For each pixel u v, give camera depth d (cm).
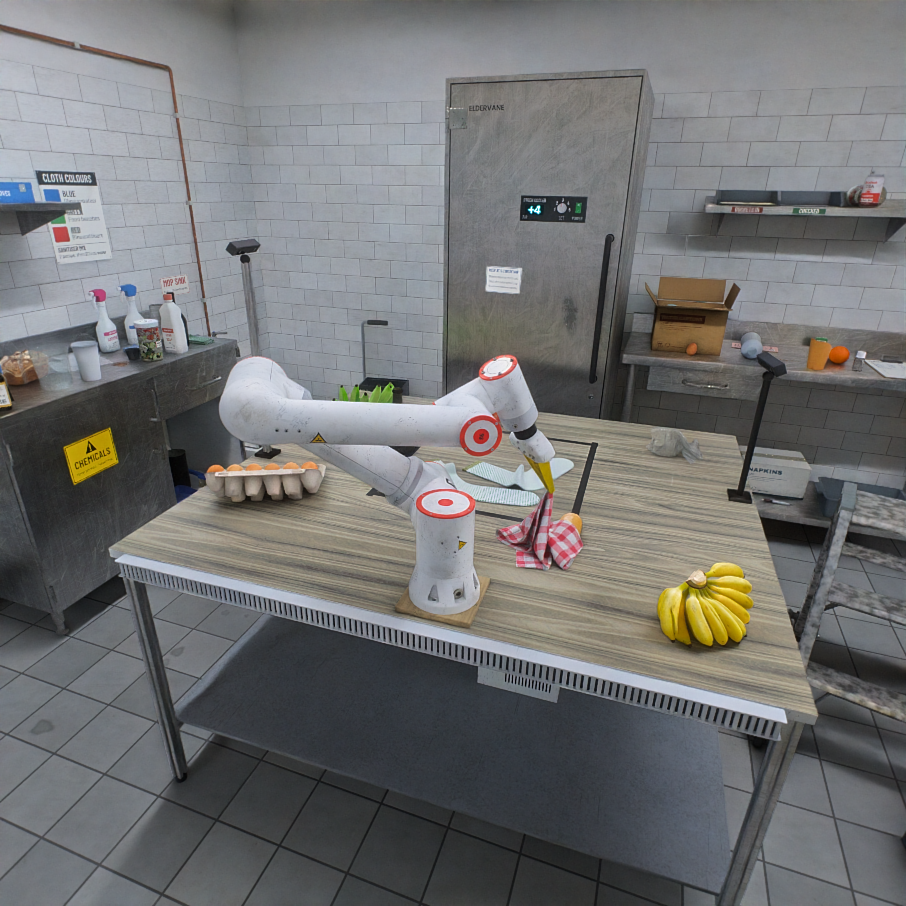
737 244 285.4
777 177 270.2
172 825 161.2
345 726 164.0
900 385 239.8
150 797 168.4
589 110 216.1
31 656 217.9
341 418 101.1
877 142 253.8
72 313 261.7
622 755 156.9
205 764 178.3
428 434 105.3
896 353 278.3
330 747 157.8
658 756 156.8
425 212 330.1
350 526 150.8
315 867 151.8
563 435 209.1
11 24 221.4
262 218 365.1
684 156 279.2
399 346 366.6
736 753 184.5
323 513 156.6
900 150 252.3
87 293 267.0
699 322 267.6
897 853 157.1
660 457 192.9
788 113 260.3
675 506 162.9
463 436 106.2
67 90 244.8
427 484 124.1
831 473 310.0
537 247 240.2
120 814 163.8
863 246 269.1
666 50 266.4
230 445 310.6
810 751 185.6
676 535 149.1
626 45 270.6
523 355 259.2
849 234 269.2
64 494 213.1
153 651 153.4
